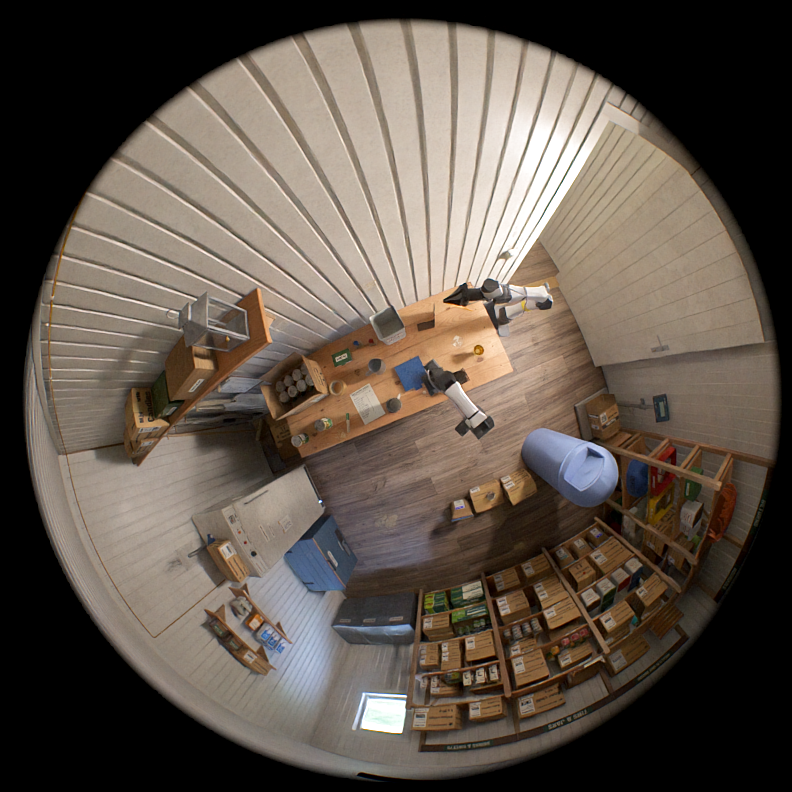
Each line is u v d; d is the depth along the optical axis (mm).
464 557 2130
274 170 243
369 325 1301
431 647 1281
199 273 378
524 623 1194
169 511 966
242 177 213
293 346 1157
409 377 1267
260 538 1234
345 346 1325
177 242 243
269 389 1223
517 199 540
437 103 168
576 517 1934
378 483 2222
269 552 1236
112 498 495
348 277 774
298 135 185
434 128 242
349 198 411
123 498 595
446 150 315
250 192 261
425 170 382
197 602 721
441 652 1256
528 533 2024
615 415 1581
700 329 454
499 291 742
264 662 684
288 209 363
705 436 566
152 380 591
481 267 1083
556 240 1631
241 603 987
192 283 383
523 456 1971
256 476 2137
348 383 1330
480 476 2083
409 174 383
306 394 1368
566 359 1917
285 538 1463
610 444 1687
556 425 1959
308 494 2038
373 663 1425
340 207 436
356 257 674
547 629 1003
